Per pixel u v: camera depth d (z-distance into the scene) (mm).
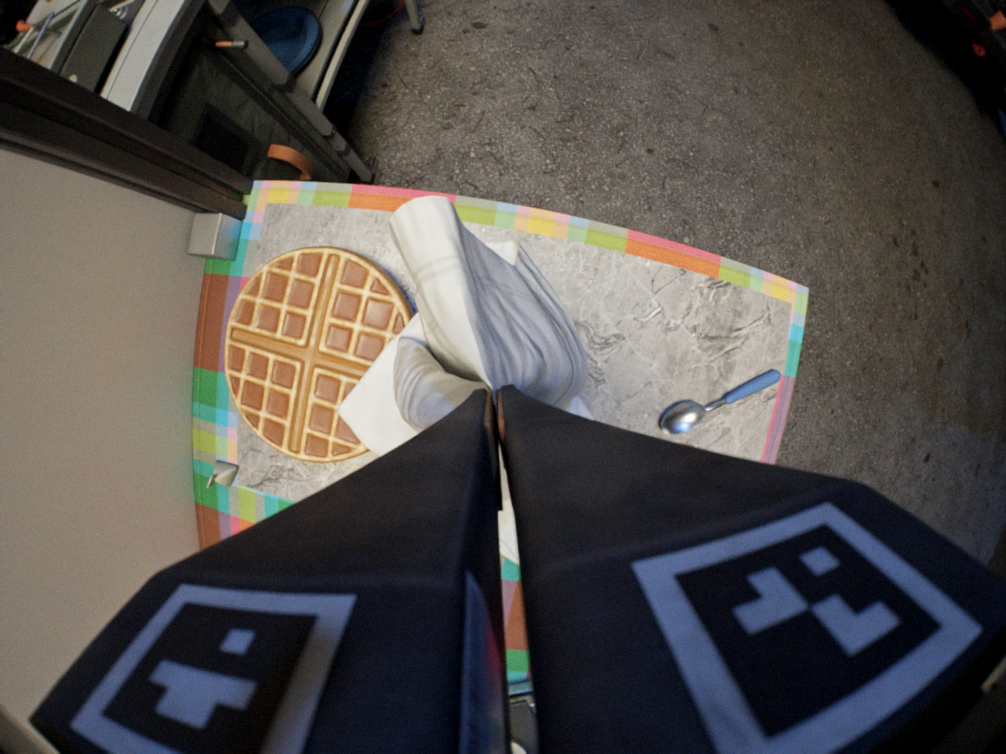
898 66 931
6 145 74
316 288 296
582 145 999
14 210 102
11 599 100
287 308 297
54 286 153
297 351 306
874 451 1138
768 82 970
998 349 1116
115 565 222
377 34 931
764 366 351
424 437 69
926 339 1092
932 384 1117
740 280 342
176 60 263
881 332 1083
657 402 353
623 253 336
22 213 109
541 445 56
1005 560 1360
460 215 330
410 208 109
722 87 975
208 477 353
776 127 992
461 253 112
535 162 1003
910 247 1046
